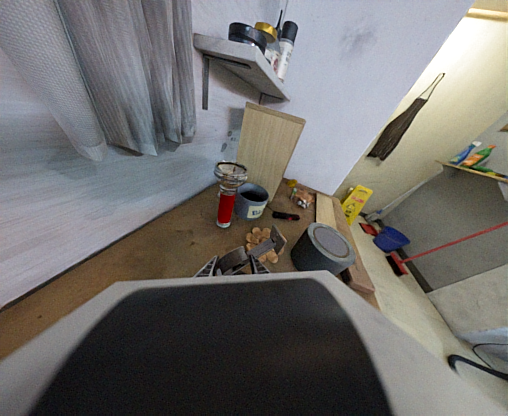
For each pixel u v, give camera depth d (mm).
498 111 1405
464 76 1384
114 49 151
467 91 1419
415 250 1640
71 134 140
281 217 476
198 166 438
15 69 129
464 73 1376
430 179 1831
